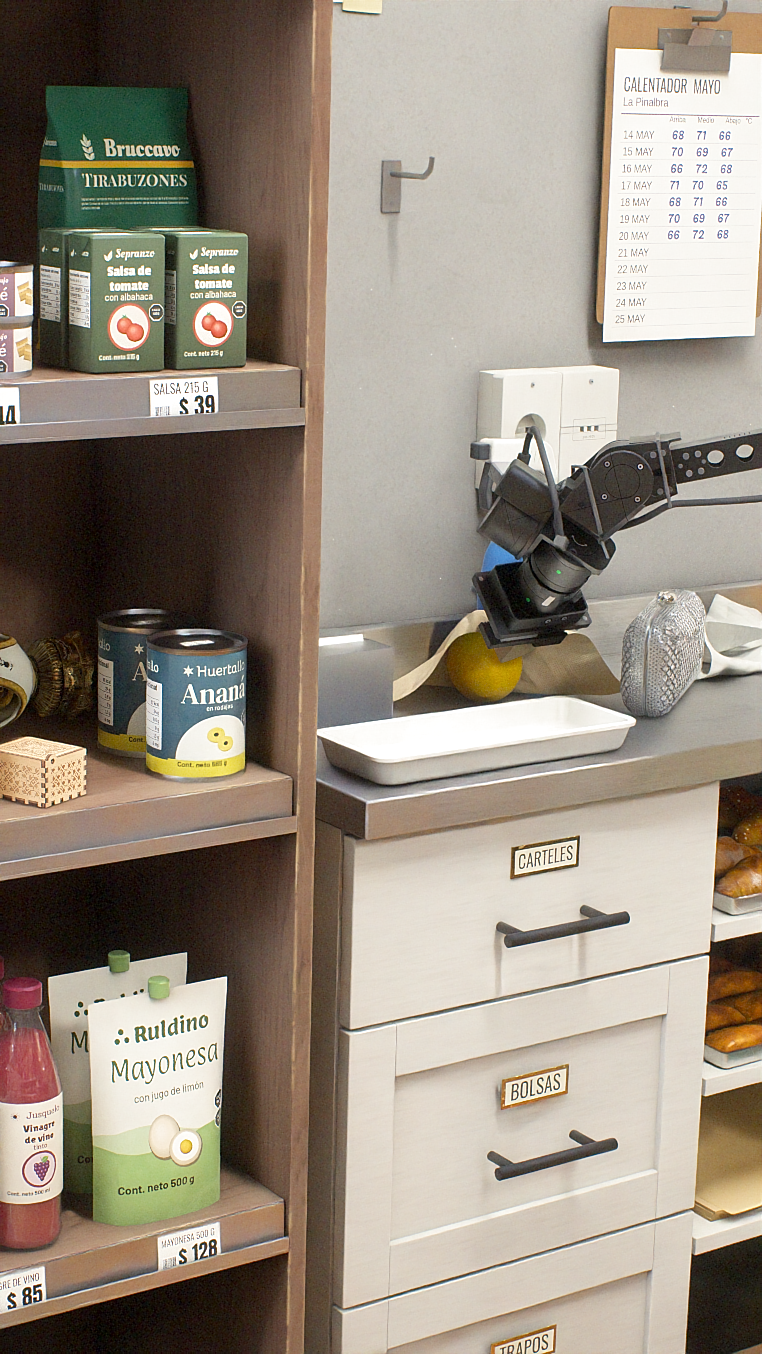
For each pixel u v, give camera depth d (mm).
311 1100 2317
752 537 2879
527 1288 2438
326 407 2524
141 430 1986
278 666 2147
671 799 2413
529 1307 2456
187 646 2121
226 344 2043
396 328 2552
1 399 1921
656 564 2807
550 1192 2440
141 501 2313
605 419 2671
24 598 2364
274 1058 2222
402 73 2495
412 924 2269
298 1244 2242
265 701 2171
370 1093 2281
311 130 2021
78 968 2478
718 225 2726
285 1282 2248
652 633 2460
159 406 1997
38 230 2133
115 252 1972
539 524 2358
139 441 2304
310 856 2164
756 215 2753
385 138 2499
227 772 2128
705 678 2674
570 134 2623
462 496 2640
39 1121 2093
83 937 2474
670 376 2764
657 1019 2473
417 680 2533
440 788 2235
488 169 2575
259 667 2173
